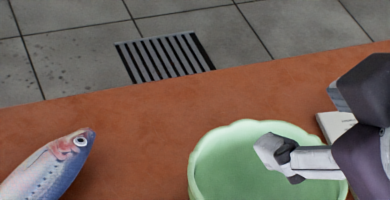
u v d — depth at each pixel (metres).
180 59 2.177
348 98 0.337
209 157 0.771
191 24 2.297
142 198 0.792
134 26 2.268
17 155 0.820
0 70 2.086
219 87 0.922
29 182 0.750
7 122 0.853
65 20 2.262
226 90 0.920
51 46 2.174
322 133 0.881
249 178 0.797
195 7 2.359
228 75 0.939
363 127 0.340
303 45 2.269
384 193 0.330
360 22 2.372
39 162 0.765
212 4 2.377
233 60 2.194
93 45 2.192
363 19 2.384
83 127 0.857
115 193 0.794
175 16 2.319
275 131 0.781
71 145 0.784
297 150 0.390
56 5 2.310
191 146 0.850
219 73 0.940
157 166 0.825
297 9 2.394
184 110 0.889
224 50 2.223
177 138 0.857
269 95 0.919
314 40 2.290
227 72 0.943
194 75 0.934
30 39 2.188
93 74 2.104
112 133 0.854
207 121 0.880
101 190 0.795
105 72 2.114
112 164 0.822
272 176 0.797
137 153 0.836
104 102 0.888
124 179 0.808
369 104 0.323
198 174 0.758
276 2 2.411
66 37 2.207
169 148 0.845
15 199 0.739
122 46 2.194
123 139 0.849
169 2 2.366
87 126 0.859
